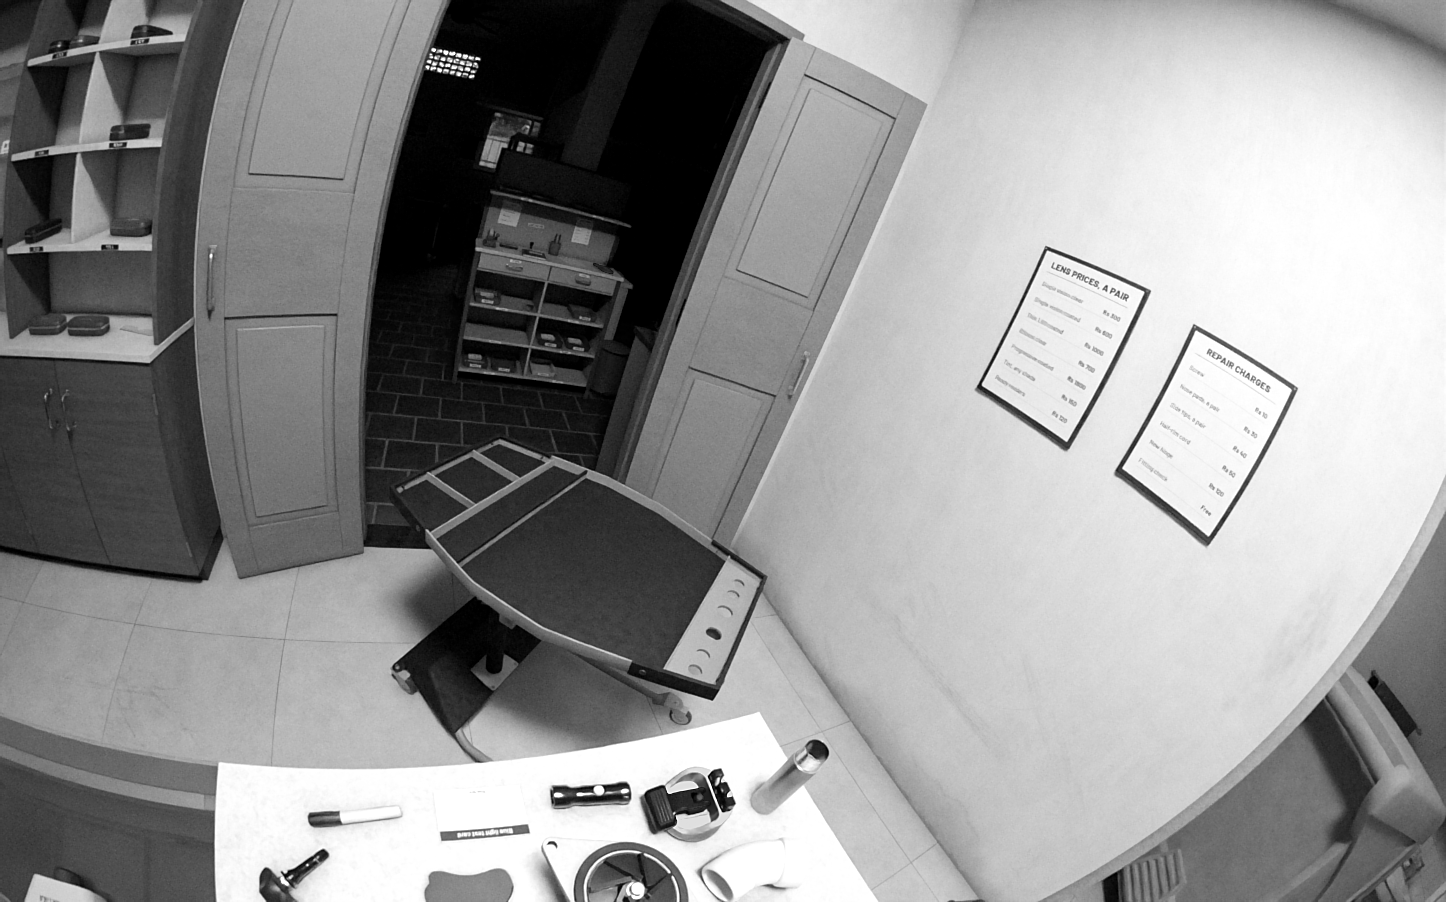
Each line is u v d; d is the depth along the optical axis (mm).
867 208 1495
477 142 5323
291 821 265
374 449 2066
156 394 741
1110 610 1042
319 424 1210
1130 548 1017
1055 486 1221
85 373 561
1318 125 439
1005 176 1338
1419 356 328
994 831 1178
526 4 3210
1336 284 518
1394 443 409
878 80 1279
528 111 5120
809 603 2031
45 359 449
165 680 749
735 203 1469
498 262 2620
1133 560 1006
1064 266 1184
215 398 903
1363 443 488
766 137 1369
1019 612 1274
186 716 726
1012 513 1330
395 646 1318
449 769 398
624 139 5881
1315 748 618
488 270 2625
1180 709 819
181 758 631
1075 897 1141
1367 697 520
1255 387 737
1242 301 756
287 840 248
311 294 1005
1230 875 642
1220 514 810
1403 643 957
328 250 980
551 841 307
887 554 1719
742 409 1825
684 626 952
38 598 518
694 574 1104
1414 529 346
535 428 2831
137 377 678
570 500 1168
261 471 1111
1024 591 1269
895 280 1751
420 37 808
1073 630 1123
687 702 1610
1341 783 443
